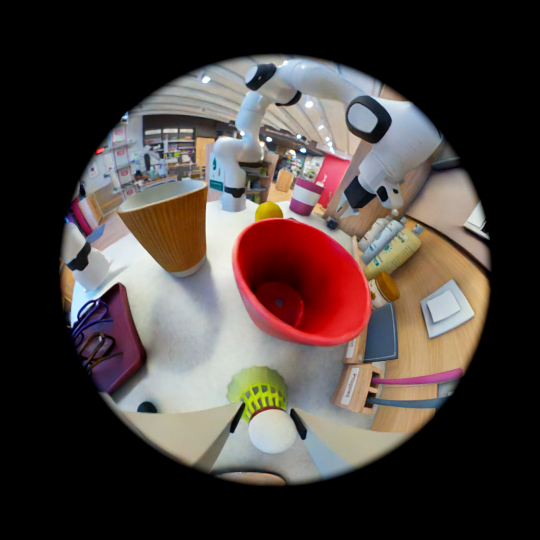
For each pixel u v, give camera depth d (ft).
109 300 0.179
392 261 0.549
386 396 0.196
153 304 0.300
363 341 0.363
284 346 0.370
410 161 0.170
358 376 0.242
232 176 1.350
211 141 8.266
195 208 0.264
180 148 5.979
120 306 0.205
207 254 0.544
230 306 0.416
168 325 0.284
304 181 0.976
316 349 0.384
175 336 0.273
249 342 0.350
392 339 0.248
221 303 0.413
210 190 4.677
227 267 0.529
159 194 0.274
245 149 1.068
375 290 0.543
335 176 12.606
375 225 0.912
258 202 6.827
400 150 0.166
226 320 0.377
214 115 4.725
